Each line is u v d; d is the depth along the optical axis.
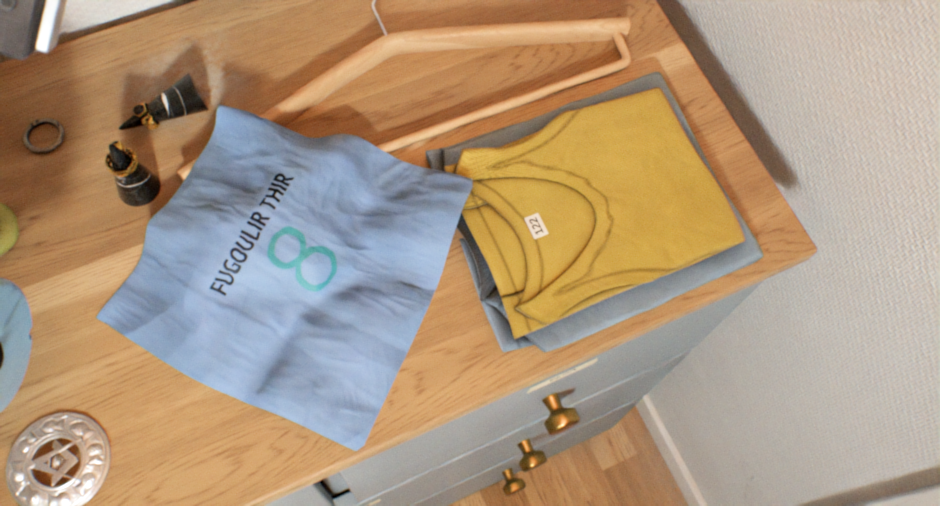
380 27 0.826
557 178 0.741
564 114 0.762
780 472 1.148
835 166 0.800
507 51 0.824
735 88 0.904
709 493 1.423
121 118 0.773
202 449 0.665
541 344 0.696
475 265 0.724
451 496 1.276
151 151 0.762
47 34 0.359
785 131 0.851
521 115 0.797
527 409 0.856
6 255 0.717
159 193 0.746
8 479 0.645
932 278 0.736
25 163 0.750
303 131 0.778
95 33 0.807
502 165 0.742
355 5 0.835
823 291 0.895
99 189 0.745
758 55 0.845
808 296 0.925
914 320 0.779
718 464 1.339
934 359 0.773
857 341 0.873
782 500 1.175
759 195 0.778
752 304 1.046
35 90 0.779
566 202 0.737
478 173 0.737
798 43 0.783
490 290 0.716
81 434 0.658
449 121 0.775
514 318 0.688
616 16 0.847
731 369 1.168
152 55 0.800
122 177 0.707
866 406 0.902
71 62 0.792
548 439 1.175
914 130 0.691
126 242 0.727
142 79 0.790
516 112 0.798
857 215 0.797
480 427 0.826
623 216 0.731
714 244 0.719
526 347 0.711
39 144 0.758
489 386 0.696
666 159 0.755
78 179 0.747
